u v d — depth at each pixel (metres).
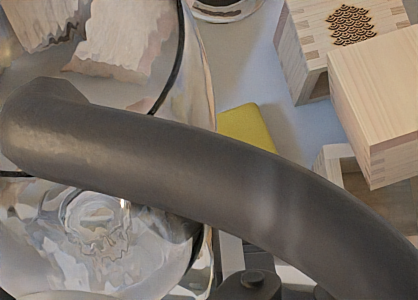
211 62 0.850
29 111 0.081
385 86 0.728
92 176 0.079
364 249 0.072
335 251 0.073
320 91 0.837
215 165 0.075
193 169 0.075
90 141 0.078
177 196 0.076
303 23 0.772
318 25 0.773
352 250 0.073
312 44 0.768
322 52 0.767
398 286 0.072
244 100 0.843
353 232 0.073
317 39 0.770
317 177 0.076
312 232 0.073
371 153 0.713
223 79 0.847
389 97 0.722
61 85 0.090
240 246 0.243
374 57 0.742
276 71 0.851
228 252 0.241
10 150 0.082
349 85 0.733
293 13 0.774
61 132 0.079
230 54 0.853
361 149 0.737
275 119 0.840
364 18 0.776
